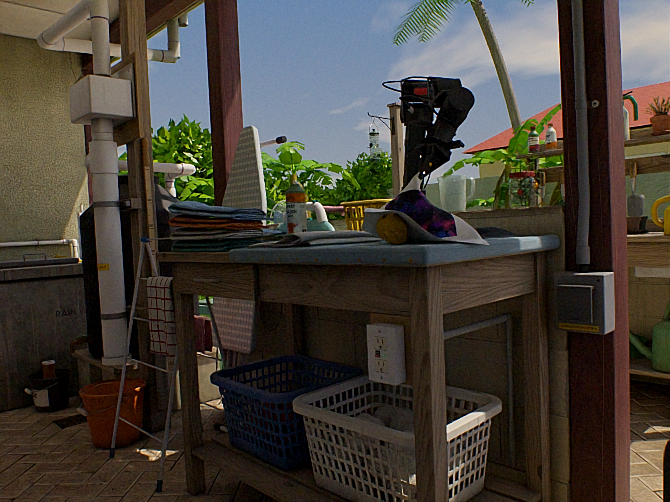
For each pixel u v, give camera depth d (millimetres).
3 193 3587
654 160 2761
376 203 1697
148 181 2474
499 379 1602
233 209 1607
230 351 2400
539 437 1441
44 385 2849
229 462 1748
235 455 1802
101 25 2357
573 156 1409
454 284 1165
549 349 1483
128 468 2123
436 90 1303
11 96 3617
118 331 2397
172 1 2911
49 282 3069
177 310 1862
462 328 1353
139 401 2406
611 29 1363
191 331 1868
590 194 1384
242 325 2309
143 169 2468
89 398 2296
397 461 1289
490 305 1608
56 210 3821
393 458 1346
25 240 3683
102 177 2355
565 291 1349
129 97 2353
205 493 1897
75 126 3913
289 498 1491
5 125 3591
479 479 1445
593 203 1380
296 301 1402
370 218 1256
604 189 1358
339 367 1914
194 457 1874
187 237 1753
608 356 1377
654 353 2409
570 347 1448
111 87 2298
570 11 1387
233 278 1576
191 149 9955
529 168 3192
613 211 1362
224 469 1716
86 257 2762
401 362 1138
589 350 1412
